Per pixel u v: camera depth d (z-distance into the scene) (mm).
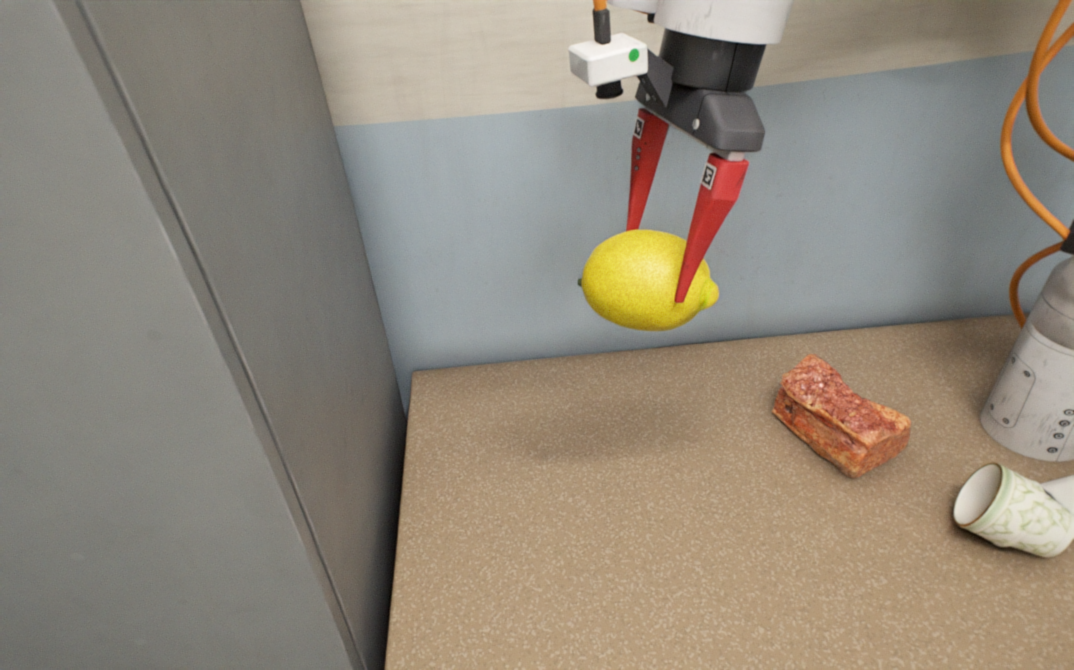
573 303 916
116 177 341
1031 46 762
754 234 872
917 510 743
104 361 407
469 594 694
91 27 320
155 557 516
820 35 734
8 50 306
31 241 359
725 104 414
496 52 715
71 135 328
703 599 677
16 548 496
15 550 497
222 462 464
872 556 704
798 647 639
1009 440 795
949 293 954
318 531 555
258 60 529
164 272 374
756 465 797
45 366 406
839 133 800
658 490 777
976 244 909
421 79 726
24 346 396
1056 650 633
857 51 747
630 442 833
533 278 886
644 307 485
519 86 738
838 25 730
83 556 508
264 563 532
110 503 478
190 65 410
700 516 748
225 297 418
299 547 525
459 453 836
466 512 769
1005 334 945
